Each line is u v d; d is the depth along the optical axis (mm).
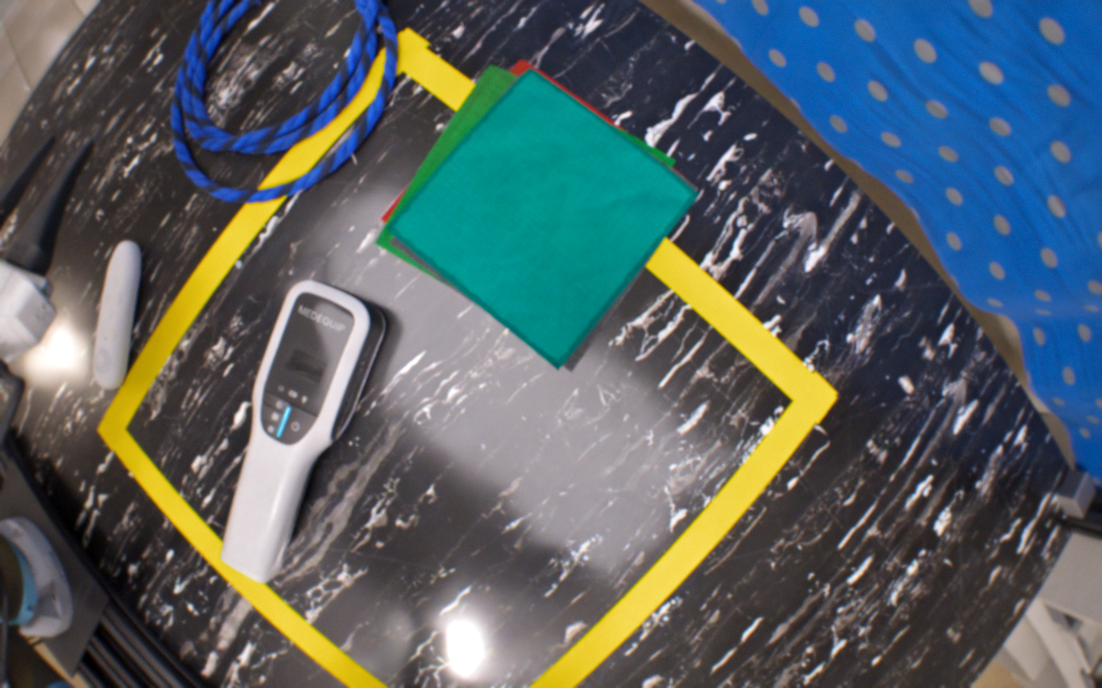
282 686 434
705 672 437
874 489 444
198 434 445
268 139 444
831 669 436
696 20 727
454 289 448
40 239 207
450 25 462
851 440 447
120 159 457
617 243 449
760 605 440
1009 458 445
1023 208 319
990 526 442
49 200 218
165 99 460
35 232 206
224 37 463
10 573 213
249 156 457
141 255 453
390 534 442
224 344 449
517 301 447
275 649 436
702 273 452
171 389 447
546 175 451
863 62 349
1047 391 423
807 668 436
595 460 446
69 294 451
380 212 454
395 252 451
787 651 438
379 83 459
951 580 440
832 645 437
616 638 438
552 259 448
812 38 376
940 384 449
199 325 450
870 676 435
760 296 452
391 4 464
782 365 449
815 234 454
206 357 449
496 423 447
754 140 458
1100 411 356
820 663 437
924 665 435
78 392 446
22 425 444
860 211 456
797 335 451
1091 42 160
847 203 456
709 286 452
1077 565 455
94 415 445
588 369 449
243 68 461
